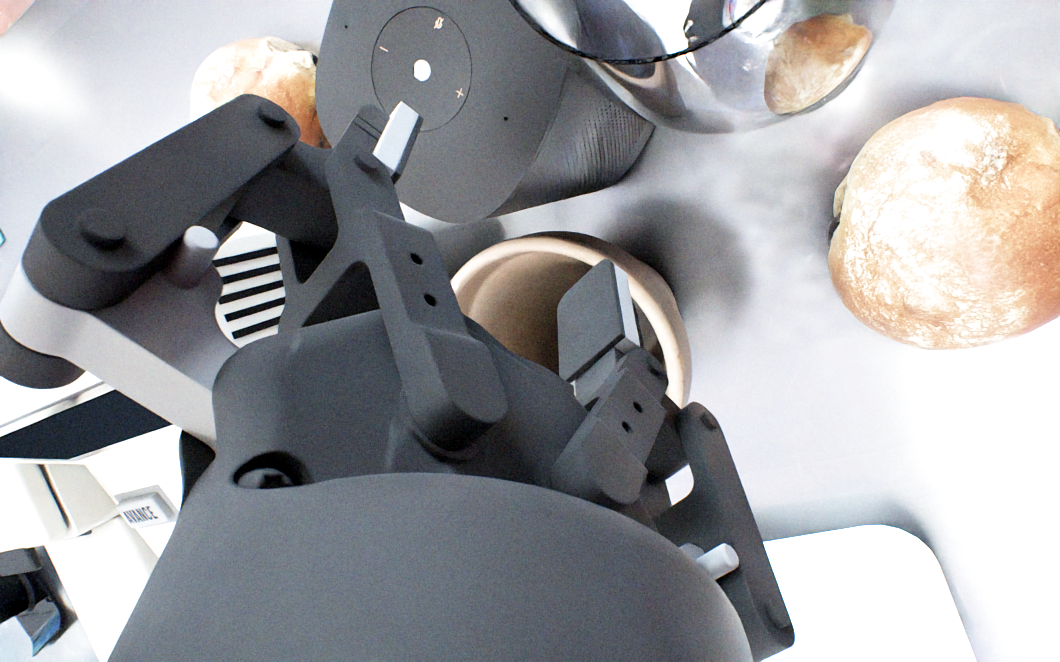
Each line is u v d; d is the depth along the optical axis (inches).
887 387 12.60
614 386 5.16
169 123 18.94
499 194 9.12
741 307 13.41
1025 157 9.40
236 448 3.06
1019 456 11.92
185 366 3.32
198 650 2.14
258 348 3.44
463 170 9.10
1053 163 9.29
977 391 11.96
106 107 19.92
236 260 10.47
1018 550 12.32
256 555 2.38
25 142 22.06
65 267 2.94
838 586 13.78
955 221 9.33
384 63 9.15
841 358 12.83
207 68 15.08
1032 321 9.89
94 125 20.35
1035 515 12.05
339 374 3.62
